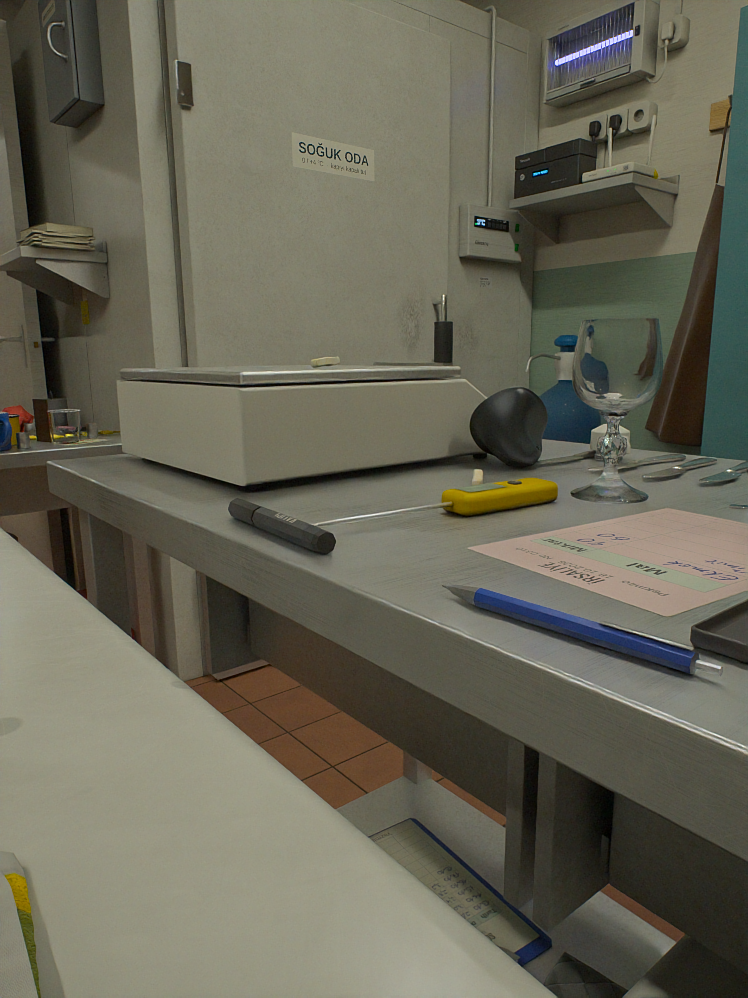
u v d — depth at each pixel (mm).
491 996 138
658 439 2411
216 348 1956
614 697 258
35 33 2324
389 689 554
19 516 2998
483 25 2468
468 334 2664
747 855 226
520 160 2505
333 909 160
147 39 1785
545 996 140
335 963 145
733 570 402
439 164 2349
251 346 2022
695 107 2267
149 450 802
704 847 359
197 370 692
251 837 184
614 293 2582
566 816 392
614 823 401
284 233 2031
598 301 2637
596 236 2606
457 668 323
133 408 823
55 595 372
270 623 695
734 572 399
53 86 2020
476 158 2547
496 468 771
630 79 2380
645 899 392
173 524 566
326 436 681
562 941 942
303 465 669
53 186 2403
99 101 1937
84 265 2070
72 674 279
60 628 327
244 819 191
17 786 206
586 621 305
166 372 744
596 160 2563
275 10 1907
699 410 2298
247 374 622
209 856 177
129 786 206
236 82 1871
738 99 1751
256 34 1884
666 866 378
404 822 1179
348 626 388
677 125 2319
